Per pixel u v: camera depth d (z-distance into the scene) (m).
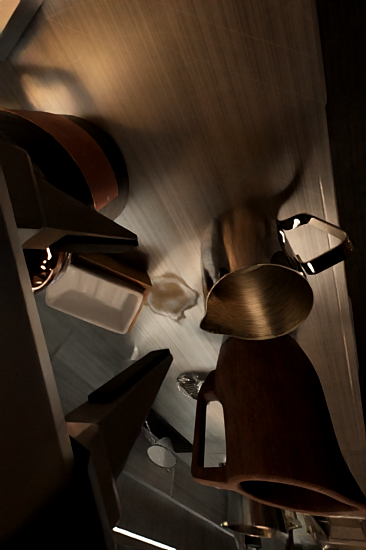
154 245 0.266
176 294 0.306
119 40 0.167
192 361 0.394
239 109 0.182
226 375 0.264
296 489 0.230
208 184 0.218
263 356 0.250
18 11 0.154
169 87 0.179
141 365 0.063
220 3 0.150
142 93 0.184
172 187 0.224
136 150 0.209
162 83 0.178
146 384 0.057
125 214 0.248
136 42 0.166
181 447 0.631
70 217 0.051
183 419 0.539
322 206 0.218
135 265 0.287
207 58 0.166
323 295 0.277
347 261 1.073
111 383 0.055
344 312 0.289
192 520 0.698
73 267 0.237
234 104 0.180
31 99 0.196
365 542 1.071
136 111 0.191
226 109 0.183
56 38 0.171
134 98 0.186
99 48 0.171
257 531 0.363
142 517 0.534
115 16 0.160
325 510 0.205
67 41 0.171
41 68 0.182
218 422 0.524
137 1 0.154
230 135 0.193
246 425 0.215
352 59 0.683
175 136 0.198
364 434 0.469
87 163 0.151
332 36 0.661
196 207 0.233
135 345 0.388
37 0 0.156
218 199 0.225
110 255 0.283
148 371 0.061
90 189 0.149
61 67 0.180
